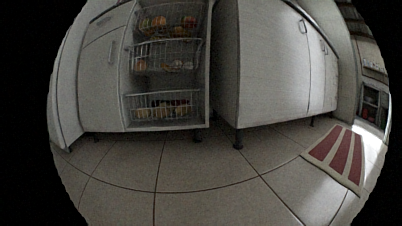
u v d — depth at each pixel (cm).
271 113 41.7
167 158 38.2
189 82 78.4
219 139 56.1
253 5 27.2
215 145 50.4
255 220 15.1
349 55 42.9
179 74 74.6
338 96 80.5
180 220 14.8
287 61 38.1
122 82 33.2
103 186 13.2
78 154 14.7
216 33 52.8
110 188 14.6
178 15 47.8
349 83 57.4
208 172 33.2
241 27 29.3
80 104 20.8
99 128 29.6
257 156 41.5
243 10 27.2
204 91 44.9
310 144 44.4
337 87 72.4
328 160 27.3
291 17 32.9
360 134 32.8
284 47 36.0
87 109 24.3
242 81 34.6
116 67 27.7
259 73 35.6
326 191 14.5
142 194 19.1
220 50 48.7
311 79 46.8
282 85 40.1
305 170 28.0
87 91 22.5
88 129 26.0
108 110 30.5
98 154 25.5
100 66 23.5
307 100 49.1
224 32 41.4
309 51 41.8
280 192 22.2
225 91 46.5
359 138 28.4
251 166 35.8
